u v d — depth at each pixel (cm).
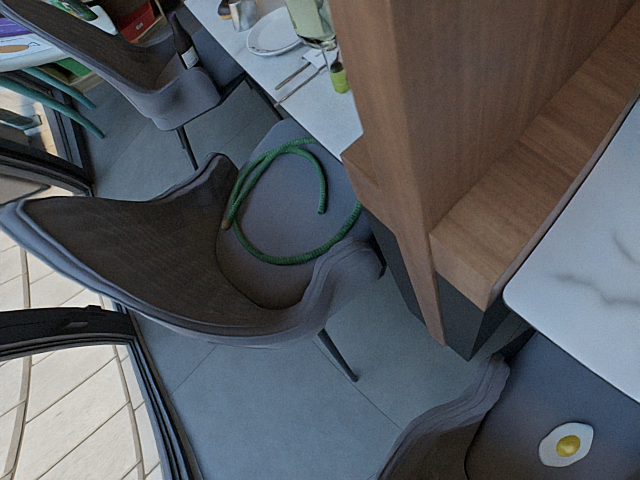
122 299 29.6
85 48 68.1
